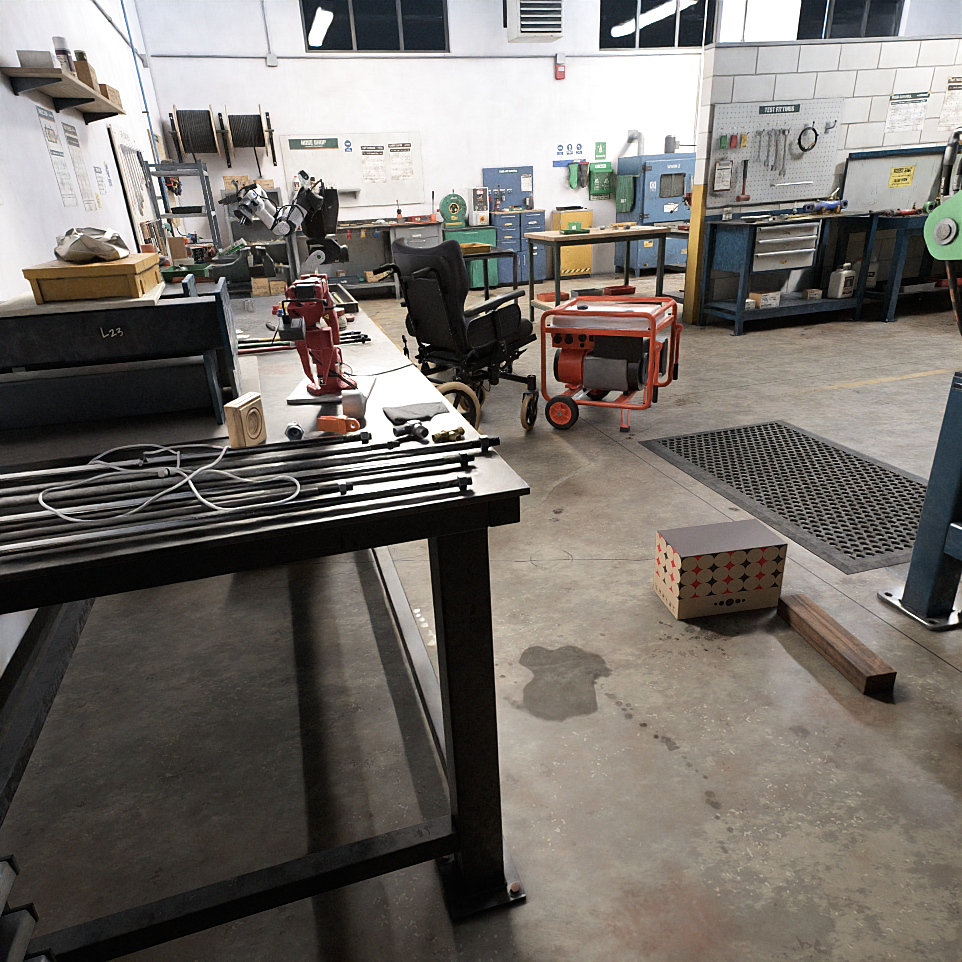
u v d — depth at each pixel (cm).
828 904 137.5
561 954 130.7
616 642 215.5
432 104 903.3
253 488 104.6
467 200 958.1
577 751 175.4
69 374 131.6
